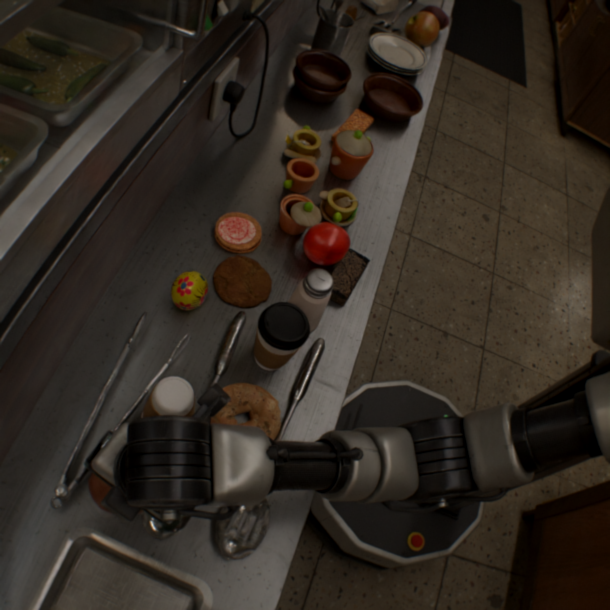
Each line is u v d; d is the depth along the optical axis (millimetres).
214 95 814
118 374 670
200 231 819
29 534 543
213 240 816
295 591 1388
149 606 535
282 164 939
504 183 2559
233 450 428
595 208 2685
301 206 820
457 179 2471
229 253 811
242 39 833
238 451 428
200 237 813
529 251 2346
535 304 2183
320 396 728
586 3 3204
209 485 407
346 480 495
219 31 721
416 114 1127
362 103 1097
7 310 471
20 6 300
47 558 535
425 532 1303
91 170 530
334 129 1027
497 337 2035
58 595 515
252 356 733
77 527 562
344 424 1406
